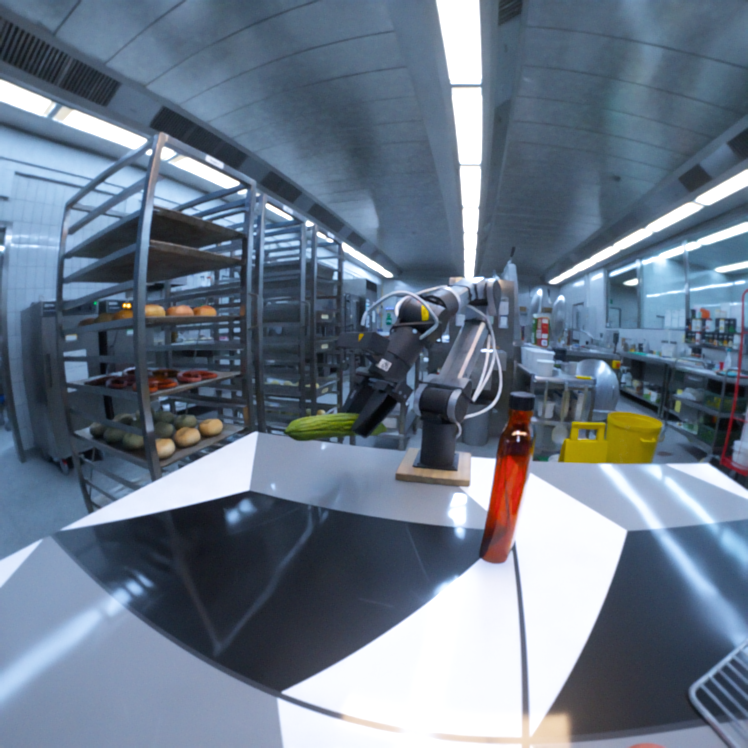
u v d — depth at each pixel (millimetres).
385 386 475
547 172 3337
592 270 7572
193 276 3889
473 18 998
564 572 320
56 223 1829
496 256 8883
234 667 202
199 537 395
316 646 242
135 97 1543
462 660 221
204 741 121
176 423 1037
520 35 1176
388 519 479
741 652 110
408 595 317
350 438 2652
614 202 3615
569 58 1270
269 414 1804
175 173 2937
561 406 2140
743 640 119
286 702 174
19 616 154
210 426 1007
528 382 2899
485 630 254
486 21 1003
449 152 2944
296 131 2846
